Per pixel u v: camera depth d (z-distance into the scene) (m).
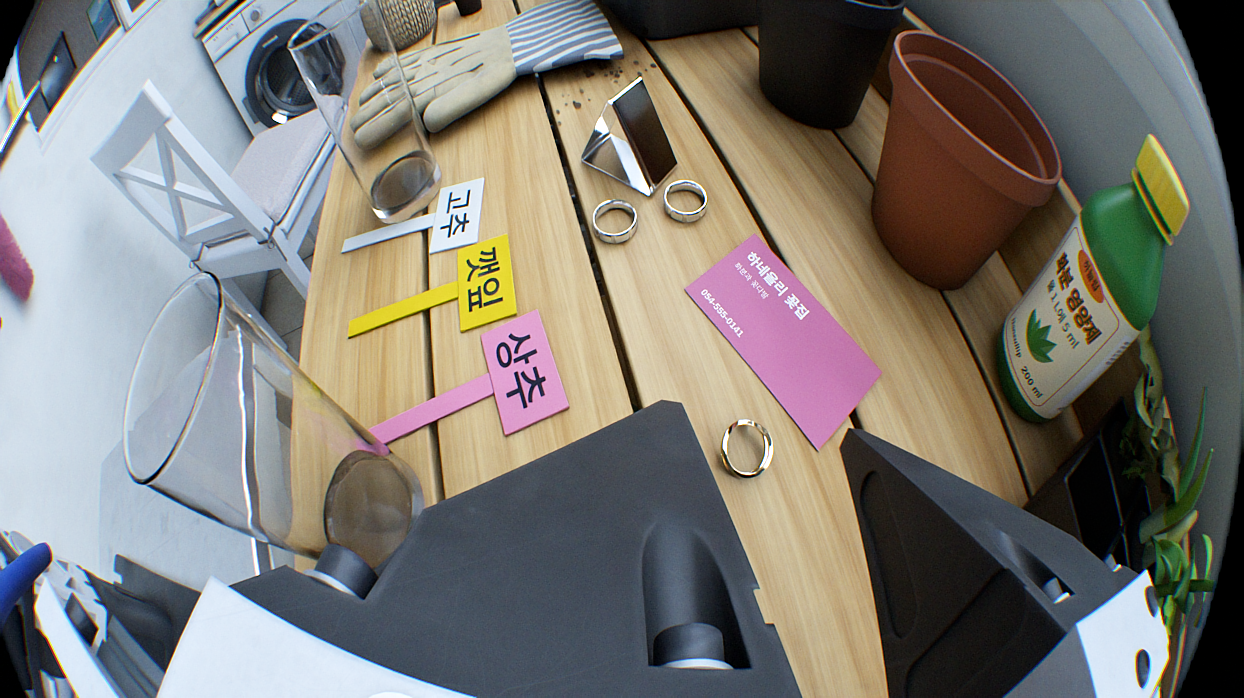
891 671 0.053
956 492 0.057
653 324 0.205
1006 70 0.165
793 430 0.177
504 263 0.228
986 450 0.157
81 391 0.463
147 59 0.643
